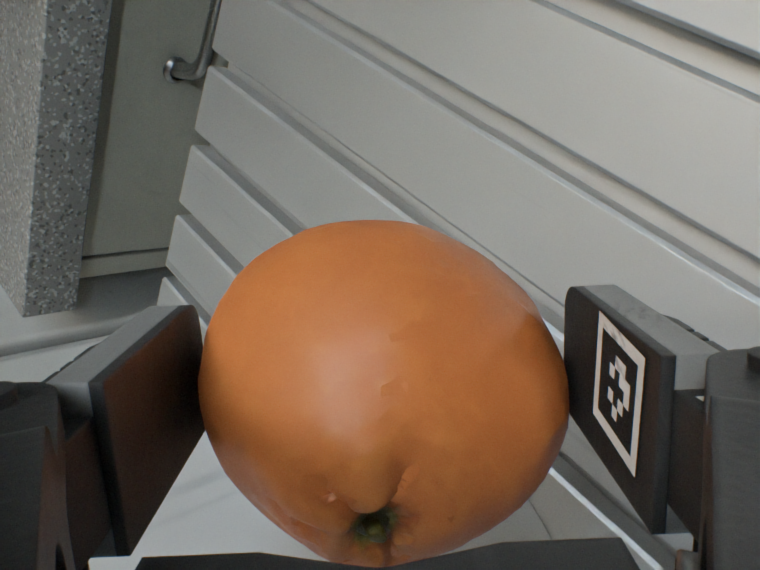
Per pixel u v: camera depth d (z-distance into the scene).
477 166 0.232
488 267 0.098
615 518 0.220
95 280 0.603
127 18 0.452
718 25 0.173
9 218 0.471
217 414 0.091
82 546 0.068
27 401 0.063
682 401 0.069
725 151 0.176
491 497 0.087
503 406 0.086
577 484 0.228
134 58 0.472
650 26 0.196
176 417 0.094
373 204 0.269
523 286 0.240
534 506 0.237
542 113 0.211
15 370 0.478
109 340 0.086
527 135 0.229
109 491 0.074
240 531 0.171
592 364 0.094
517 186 0.222
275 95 0.303
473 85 0.228
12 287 0.489
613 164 0.198
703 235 0.195
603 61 0.195
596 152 0.201
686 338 0.075
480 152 0.230
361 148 0.269
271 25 0.296
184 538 0.163
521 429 0.088
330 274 0.088
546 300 0.234
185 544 0.162
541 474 0.093
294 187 0.302
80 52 0.404
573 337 0.103
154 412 0.085
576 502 0.225
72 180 0.449
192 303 0.389
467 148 0.233
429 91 0.251
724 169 0.177
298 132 0.296
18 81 0.421
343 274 0.088
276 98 0.319
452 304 0.088
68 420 0.071
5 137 0.452
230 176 0.340
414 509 0.084
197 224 0.377
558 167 0.221
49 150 0.426
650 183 0.191
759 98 0.170
